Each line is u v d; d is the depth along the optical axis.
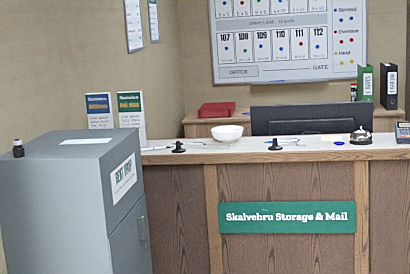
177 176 2.059
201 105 4.466
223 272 2.108
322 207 1.978
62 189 1.575
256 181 2.015
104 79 2.587
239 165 2.012
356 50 4.170
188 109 4.491
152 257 2.148
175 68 4.182
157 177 2.072
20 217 1.616
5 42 1.699
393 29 4.109
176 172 2.056
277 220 2.015
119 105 2.144
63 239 1.610
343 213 1.970
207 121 4.026
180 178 2.059
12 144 1.721
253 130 2.322
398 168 1.923
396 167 1.924
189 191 2.064
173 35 4.148
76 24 2.268
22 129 1.788
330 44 4.191
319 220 1.990
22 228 1.623
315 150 1.937
